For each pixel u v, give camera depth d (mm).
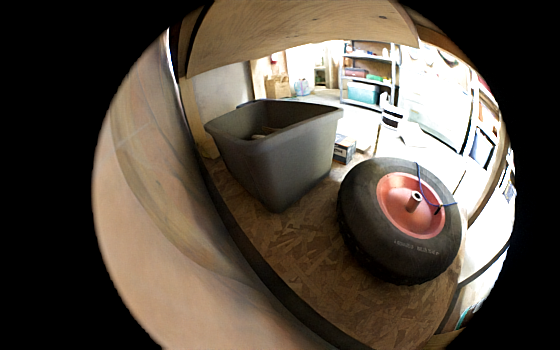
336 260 294
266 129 531
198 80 590
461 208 323
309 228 359
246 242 567
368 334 158
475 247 320
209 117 824
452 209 233
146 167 83
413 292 200
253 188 367
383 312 189
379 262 206
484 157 611
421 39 113
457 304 130
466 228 259
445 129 1080
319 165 414
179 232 129
